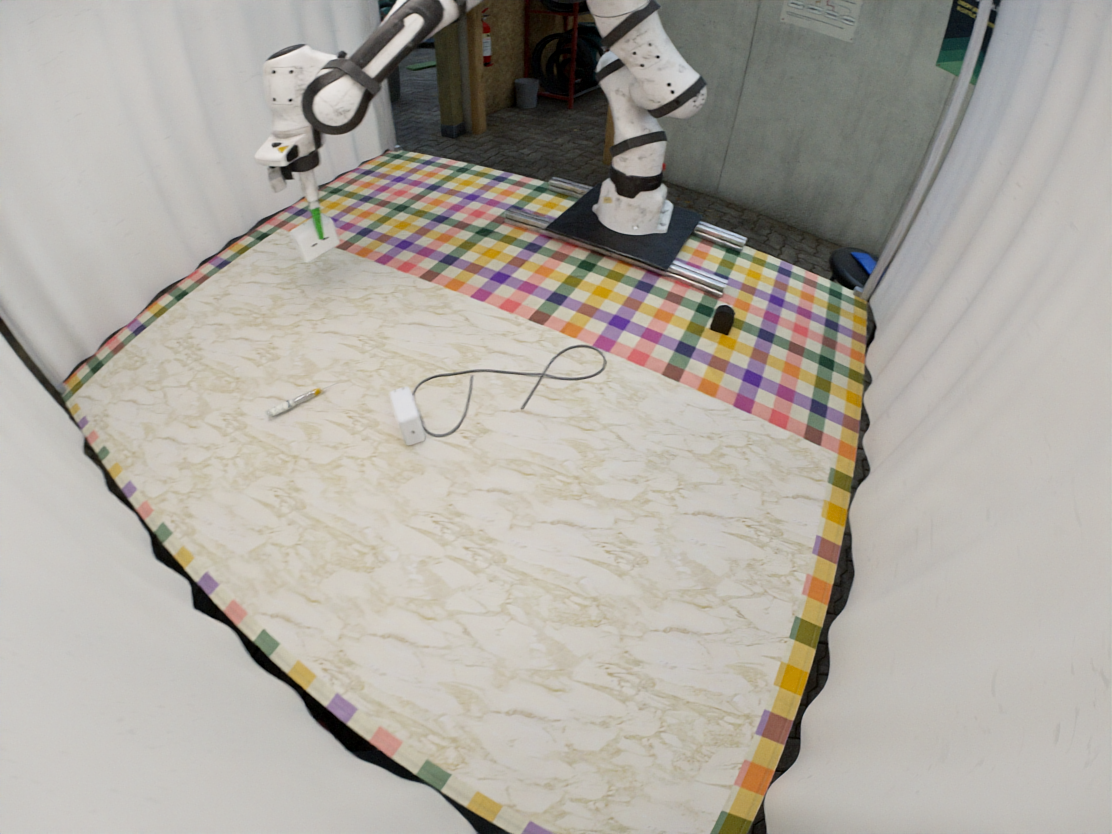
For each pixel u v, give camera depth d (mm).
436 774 439
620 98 844
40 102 482
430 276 983
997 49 430
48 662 141
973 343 468
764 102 2474
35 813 51
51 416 598
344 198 1222
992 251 455
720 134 2783
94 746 121
